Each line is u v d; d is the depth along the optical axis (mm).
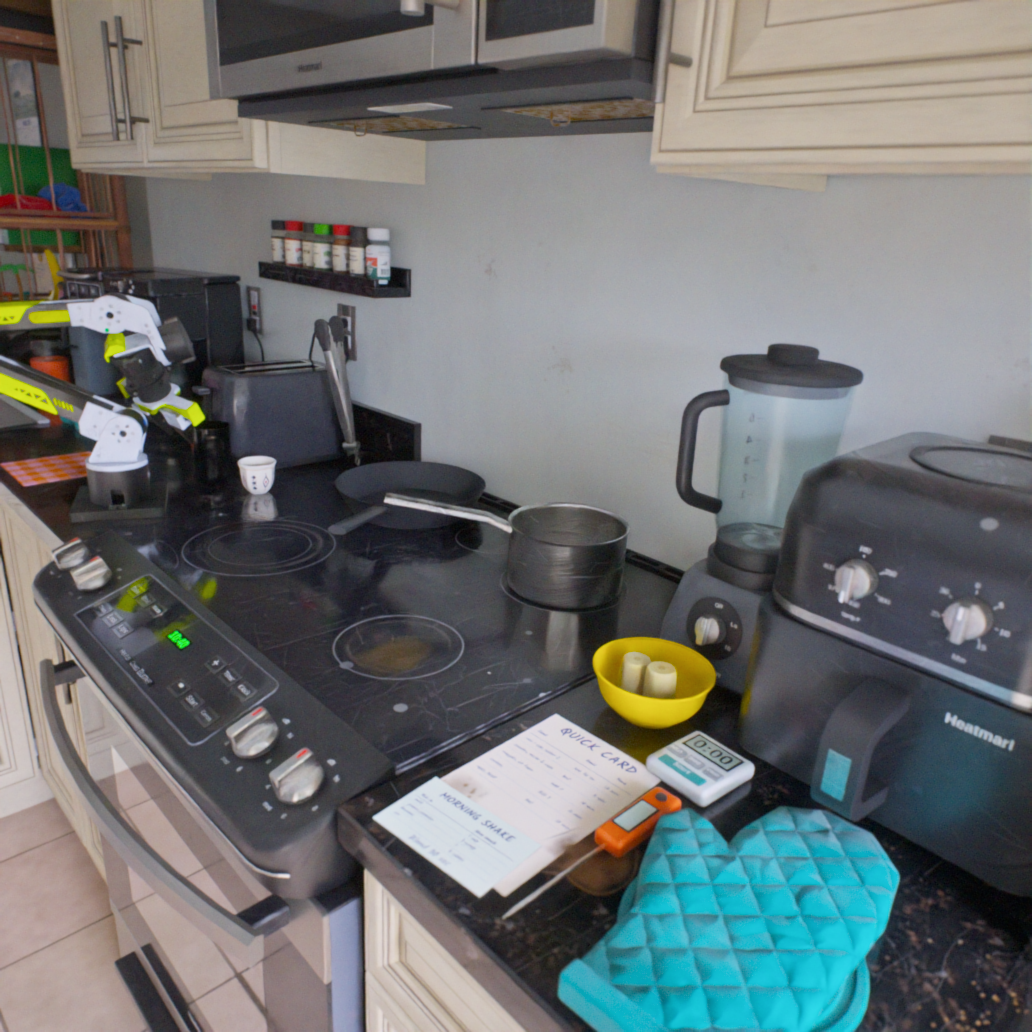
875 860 654
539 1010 555
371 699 875
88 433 1318
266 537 1284
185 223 2259
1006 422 882
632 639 931
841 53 626
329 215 1740
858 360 984
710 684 851
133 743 1130
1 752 1826
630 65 721
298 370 1623
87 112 1750
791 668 733
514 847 686
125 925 1400
